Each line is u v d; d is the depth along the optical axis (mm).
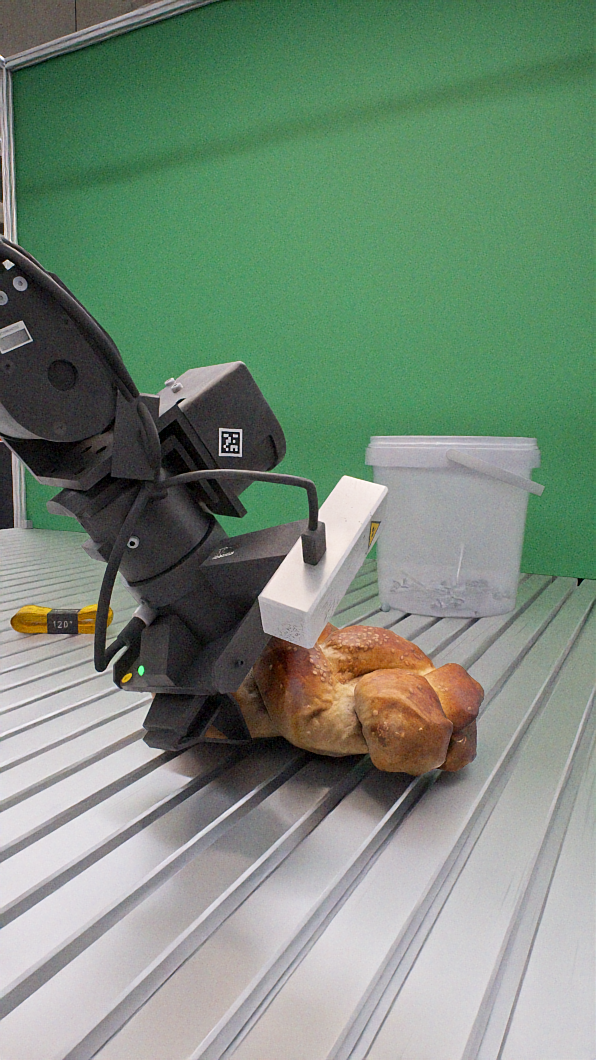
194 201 1305
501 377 1074
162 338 1369
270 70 1207
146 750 431
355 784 413
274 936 268
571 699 531
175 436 368
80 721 475
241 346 1287
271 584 300
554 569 1063
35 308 305
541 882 324
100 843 331
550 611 827
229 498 377
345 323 1186
